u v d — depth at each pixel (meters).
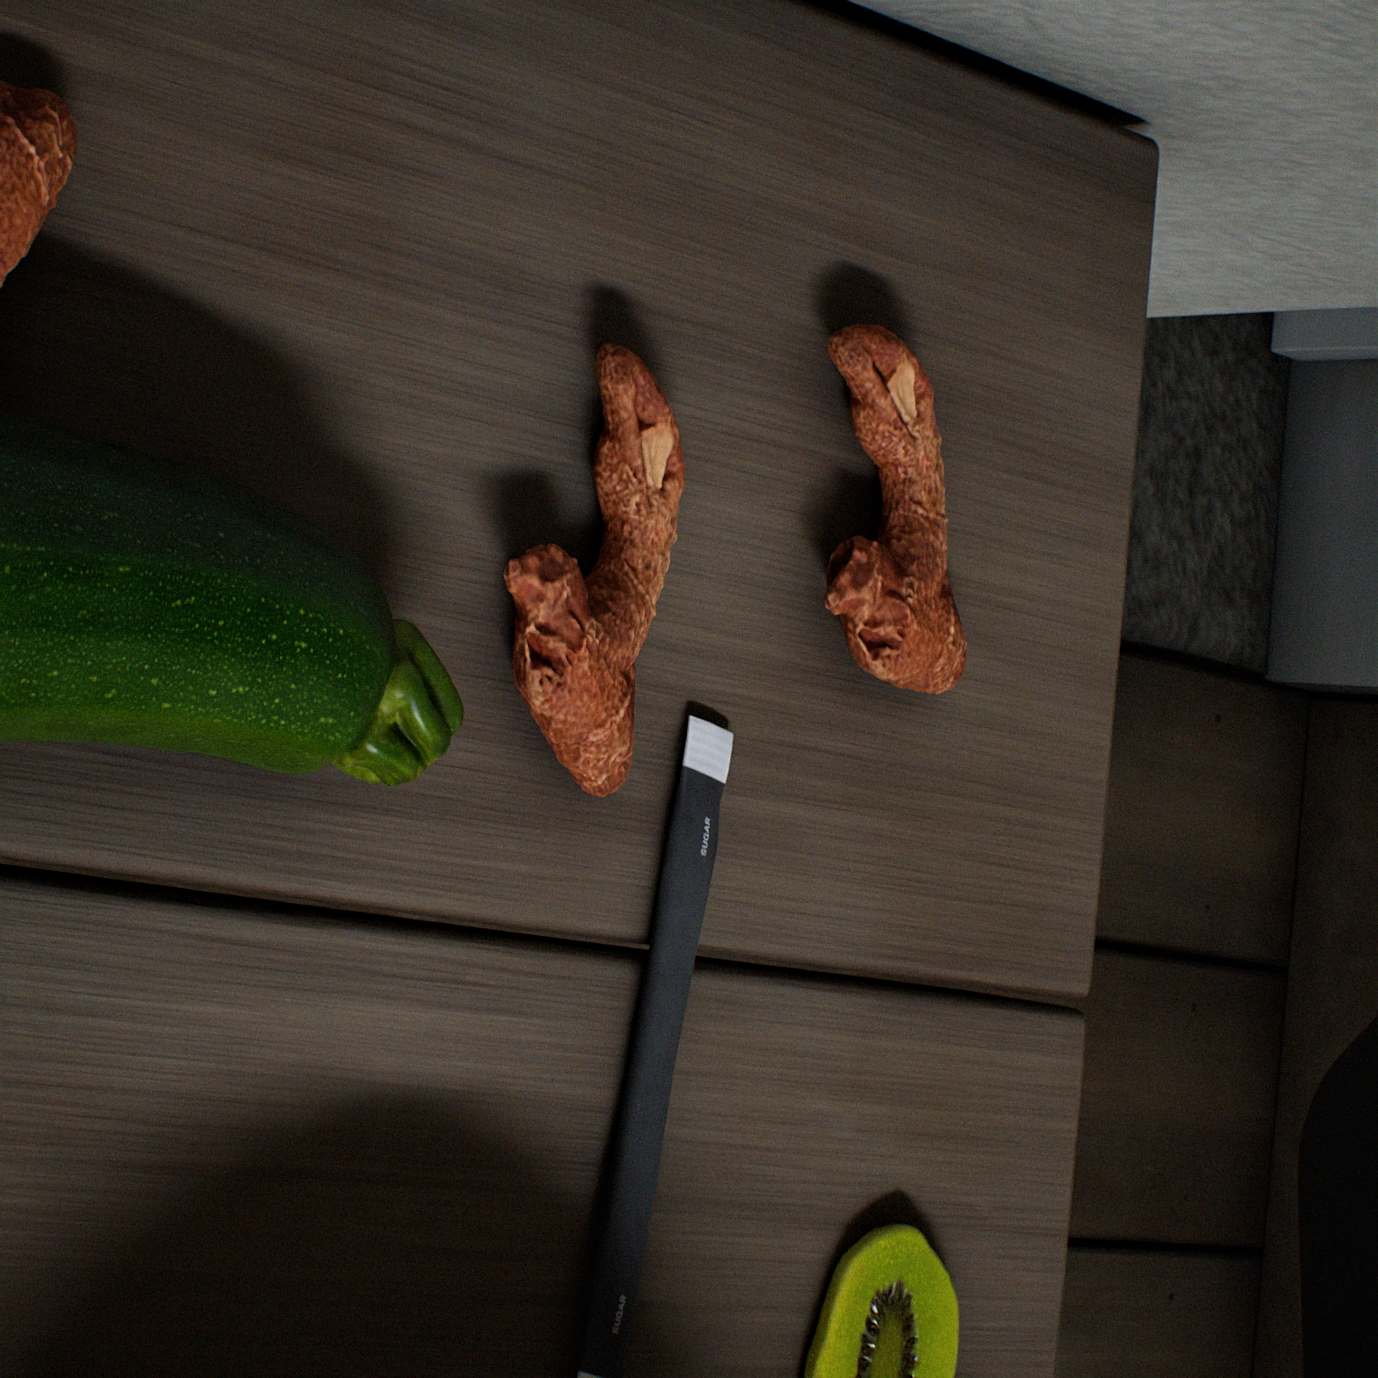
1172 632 2.012
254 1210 0.574
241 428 0.568
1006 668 0.692
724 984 0.644
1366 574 2.027
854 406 0.653
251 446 0.570
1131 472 0.716
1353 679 2.027
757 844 0.648
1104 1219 1.988
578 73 0.614
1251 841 2.068
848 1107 0.666
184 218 0.560
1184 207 0.803
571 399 0.615
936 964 0.681
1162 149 0.748
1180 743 2.021
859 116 0.661
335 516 0.581
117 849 0.555
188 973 0.564
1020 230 0.691
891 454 0.655
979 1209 0.692
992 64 0.697
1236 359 2.044
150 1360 0.561
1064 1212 0.709
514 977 0.610
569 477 0.615
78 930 0.550
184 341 0.560
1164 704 2.010
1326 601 2.050
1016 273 0.691
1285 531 2.081
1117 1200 1.995
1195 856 2.033
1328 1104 0.133
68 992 0.549
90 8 0.546
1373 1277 0.126
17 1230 0.544
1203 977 2.041
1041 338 0.696
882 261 0.666
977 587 0.686
